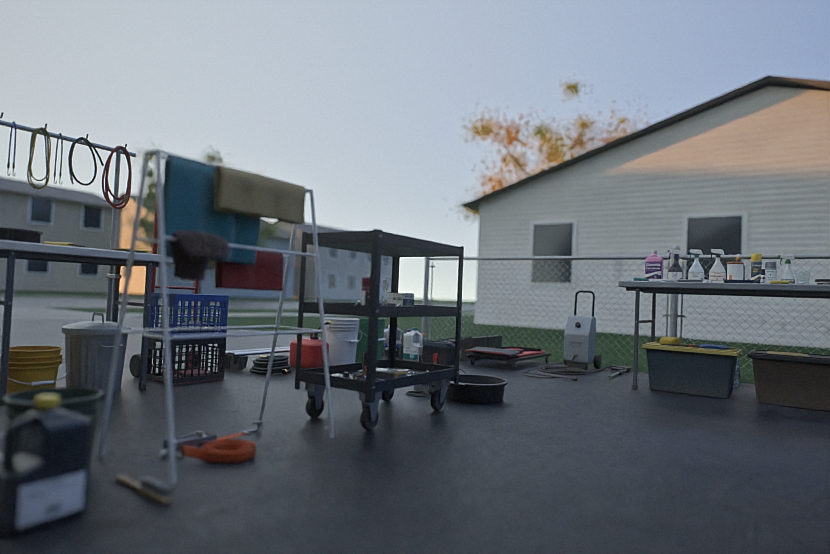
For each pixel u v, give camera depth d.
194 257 1.662
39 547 1.146
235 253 1.971
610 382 3.948
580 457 1.989
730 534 1.363
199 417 2.351
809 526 1.436
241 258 1.988
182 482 1.562
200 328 1.983
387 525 1.329
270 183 2.014
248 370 3.777
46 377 2.569
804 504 1.600
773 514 1.510
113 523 1.275
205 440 1.938
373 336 2.184
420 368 2.898
